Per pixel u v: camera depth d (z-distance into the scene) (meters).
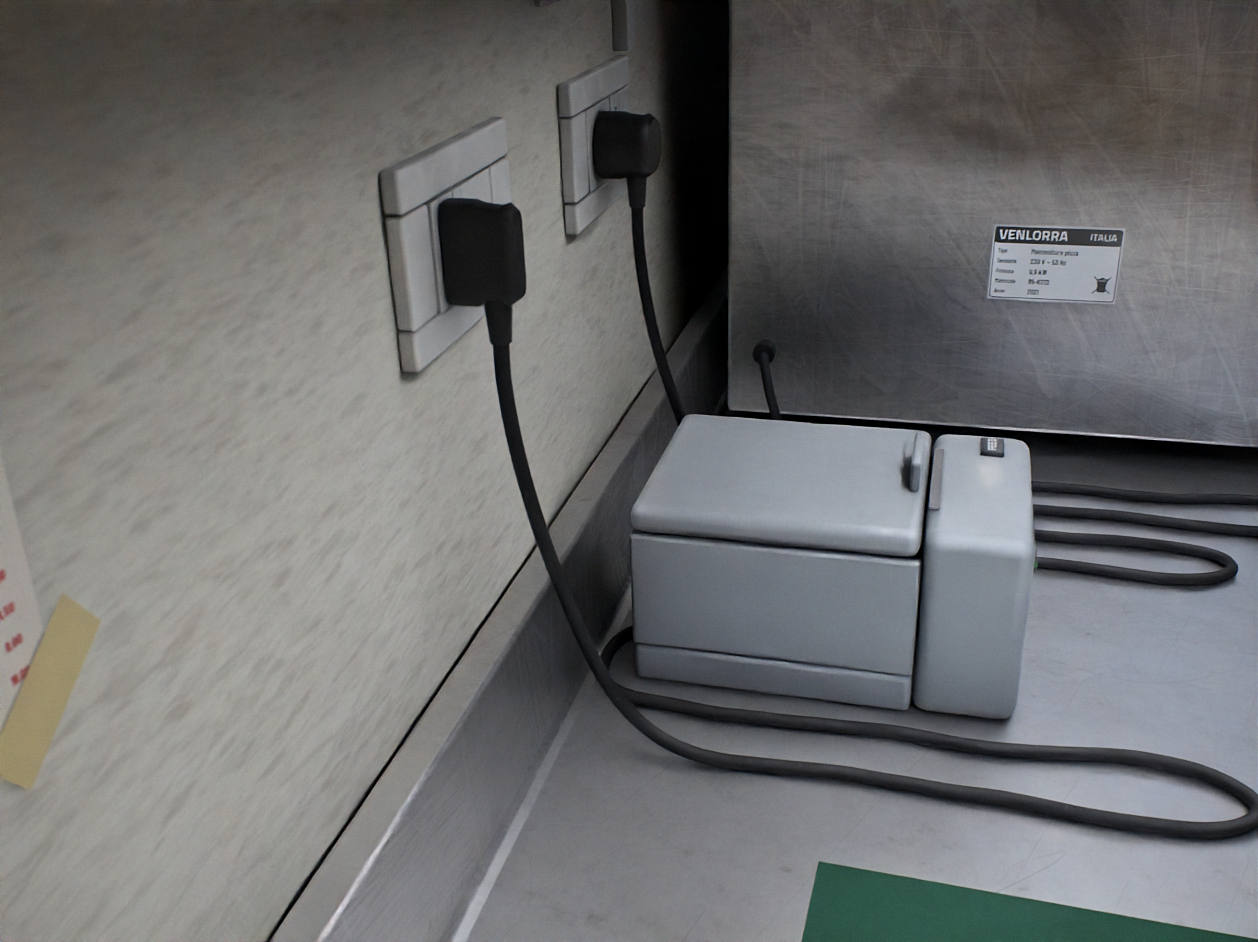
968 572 0.567
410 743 0.471
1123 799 0.548
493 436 0.600
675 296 0.961
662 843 0.532
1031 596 0.703
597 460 0.697
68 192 0.302
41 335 0.297
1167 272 0.786
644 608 0.621
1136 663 0.641
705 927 0.488
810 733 0.597
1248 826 0.523
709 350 0.911
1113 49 0.740
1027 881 0.505
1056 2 0.738
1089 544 0.754
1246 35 0.720
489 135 0.539
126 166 0.322
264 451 0.399
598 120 0.684
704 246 1.053
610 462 0.694
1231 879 0.502
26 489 0.296
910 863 0.516
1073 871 0.509
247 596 0.396
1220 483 0.824
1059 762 0.572
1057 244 0.796
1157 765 0.562
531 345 0.643
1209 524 0.760
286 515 0.416
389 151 0.467
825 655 0.605
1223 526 0.758
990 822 0.537
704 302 0.952
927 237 0.815
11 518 0.290
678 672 0.632
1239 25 0.718
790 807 0.550
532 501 0.541
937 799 0.551
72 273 0.306
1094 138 0.764
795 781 0.565
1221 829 0.521
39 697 0.303
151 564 0.346
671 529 0.598
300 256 0.411
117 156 0.318
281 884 0.433
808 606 0.596
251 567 0.397
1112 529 0.771
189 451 0.359
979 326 0.831
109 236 0.318
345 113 0.432
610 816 0.548
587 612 0.646
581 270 0.717
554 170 0.655
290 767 0.432
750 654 0.616
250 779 0.407
